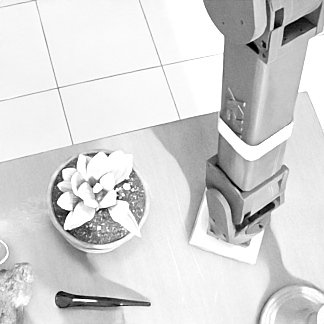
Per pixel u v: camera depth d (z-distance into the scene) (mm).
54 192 589
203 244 669
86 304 624
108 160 566
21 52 1551
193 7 1666
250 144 475
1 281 619
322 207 717
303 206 715
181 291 662
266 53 374
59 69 1547
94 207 577
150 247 675
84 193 555
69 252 661
